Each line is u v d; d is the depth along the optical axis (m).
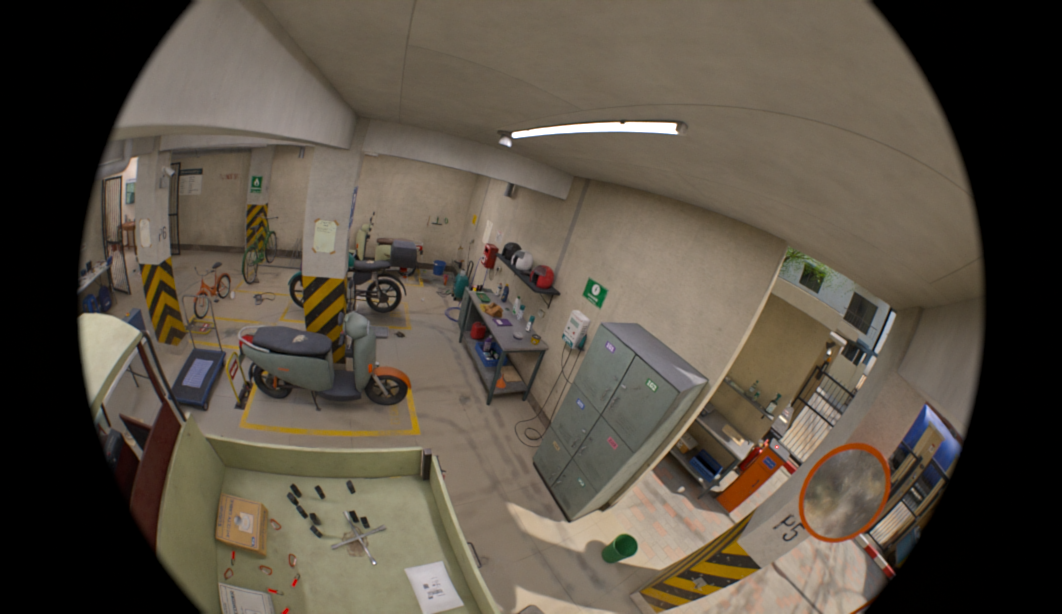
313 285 2.127
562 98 0.739
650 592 1.134
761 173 0.597
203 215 2.862
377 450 1.239
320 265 2.089
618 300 2.291
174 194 2.066
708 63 0.285
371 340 2.114
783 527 0.650
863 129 0.141
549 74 0.580
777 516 0.708
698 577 0.915
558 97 0.740
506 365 3.627
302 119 0.660
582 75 0.533
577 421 1.964
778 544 0.623
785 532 0.626
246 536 0.474
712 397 2.943
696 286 1.678
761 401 2.360
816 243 0.808
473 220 5.681
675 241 1.833
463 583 0.907
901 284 0.358
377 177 4.860
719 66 0.276
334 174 1.806
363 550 0.869
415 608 0.679
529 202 3.699
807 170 0.395
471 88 0.824
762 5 0.100
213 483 0.554
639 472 1.874
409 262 3.764
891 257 0.328
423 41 0.460
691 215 1.712
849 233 0.476
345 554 0.794
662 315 1.907
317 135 0.899
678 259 1.810
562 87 0.648
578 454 1.860
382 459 1.273
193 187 2.411
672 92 0.449
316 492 1.031
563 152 1.717
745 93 0.305
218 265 2.276
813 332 1.913
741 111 0.371
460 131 1.877
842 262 0.740
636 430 1.505
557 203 3.135
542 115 0.997
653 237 2.005
